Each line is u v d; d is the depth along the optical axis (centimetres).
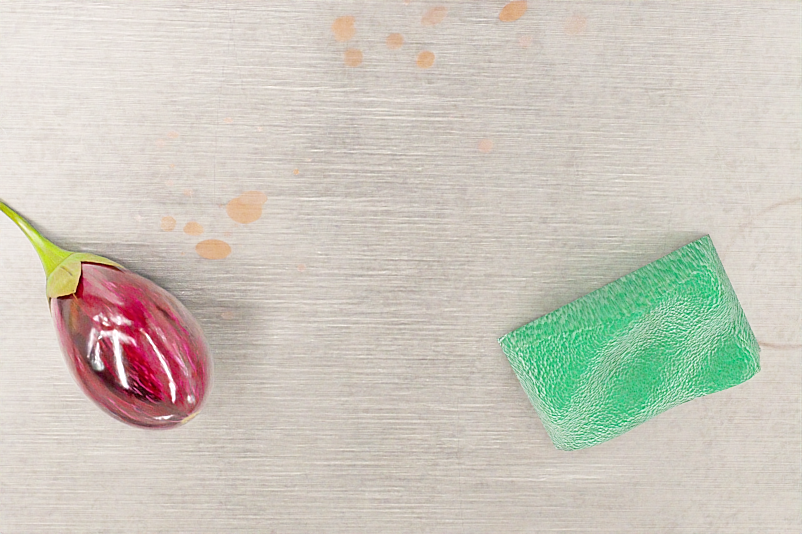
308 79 54.2
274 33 53.4
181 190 55.7
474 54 54.3
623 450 61.9
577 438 59.1
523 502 62.6
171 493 61.2
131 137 54.7
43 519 61.3
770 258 58.6
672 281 56.4
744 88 55.6
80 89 53.8
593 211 57.2
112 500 61.2
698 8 54.2
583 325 57.0
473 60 54.4
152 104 54.2
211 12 53.0
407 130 55.3
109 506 61.3
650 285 56.9
